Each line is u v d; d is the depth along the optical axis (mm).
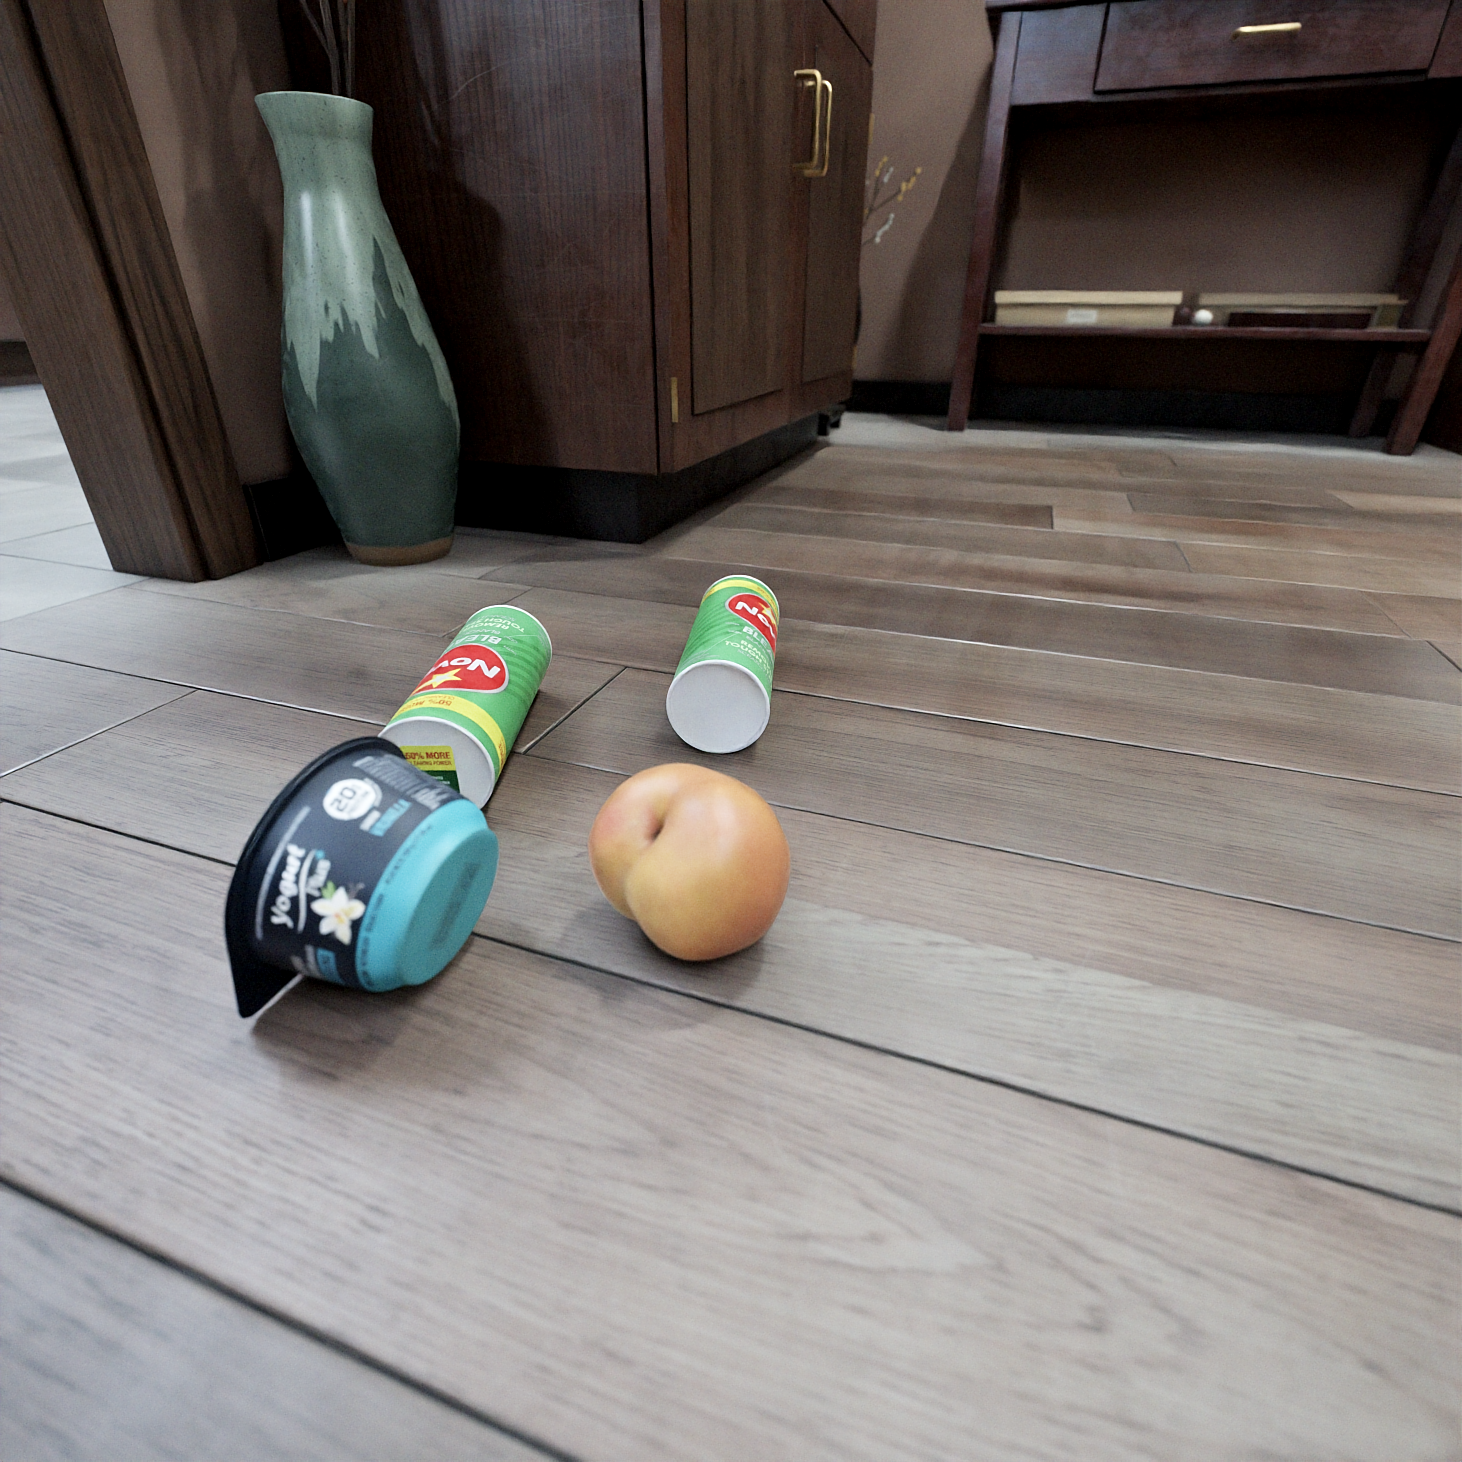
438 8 743
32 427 1823
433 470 834
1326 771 498
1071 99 1541
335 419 768
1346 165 1680
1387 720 561
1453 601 798
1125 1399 210
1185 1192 259
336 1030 314
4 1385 211
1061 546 973
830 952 354
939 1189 260
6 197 675
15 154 653
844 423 2006
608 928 367
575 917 373
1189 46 1452
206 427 786
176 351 746
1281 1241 246
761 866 314
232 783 475
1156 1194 259
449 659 479
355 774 304
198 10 727
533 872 403
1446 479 1389
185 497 783
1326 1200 258
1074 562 909
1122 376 1984
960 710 570
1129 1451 200
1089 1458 199
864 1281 235
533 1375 213
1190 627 725
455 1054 305
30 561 879
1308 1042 313
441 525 879
